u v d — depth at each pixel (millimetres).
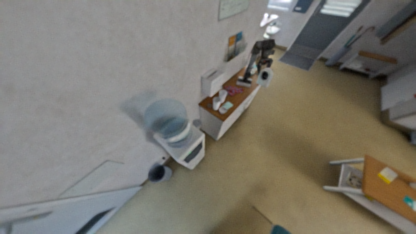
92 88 433
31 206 520
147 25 444
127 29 406
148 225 1234
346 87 2520
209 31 710
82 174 639
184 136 629
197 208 1315
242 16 875
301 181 1466
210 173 1529
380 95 2366
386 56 2443
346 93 2408
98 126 541
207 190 1417
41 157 443
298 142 1776
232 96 1279
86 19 324
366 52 2553
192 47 685
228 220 1252
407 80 2092
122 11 369
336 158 1630
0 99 297
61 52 326
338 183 1449
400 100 1952
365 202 1199
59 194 605
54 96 369
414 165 1567
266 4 1041
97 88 445
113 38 392
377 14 2211
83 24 325
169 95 791
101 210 1024
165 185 1452
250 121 2013
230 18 785
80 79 392
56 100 378
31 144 398
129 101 585
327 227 1214
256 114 2103
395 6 2052
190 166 1209
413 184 1041
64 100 393
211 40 774
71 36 322
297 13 2879
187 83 863
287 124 1971
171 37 547
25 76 305
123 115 608
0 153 355
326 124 1964
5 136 342
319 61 3162
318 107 2189
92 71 403
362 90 2459
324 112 2117
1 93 293
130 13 386
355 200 1218
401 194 1018
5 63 273
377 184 1064
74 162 559
